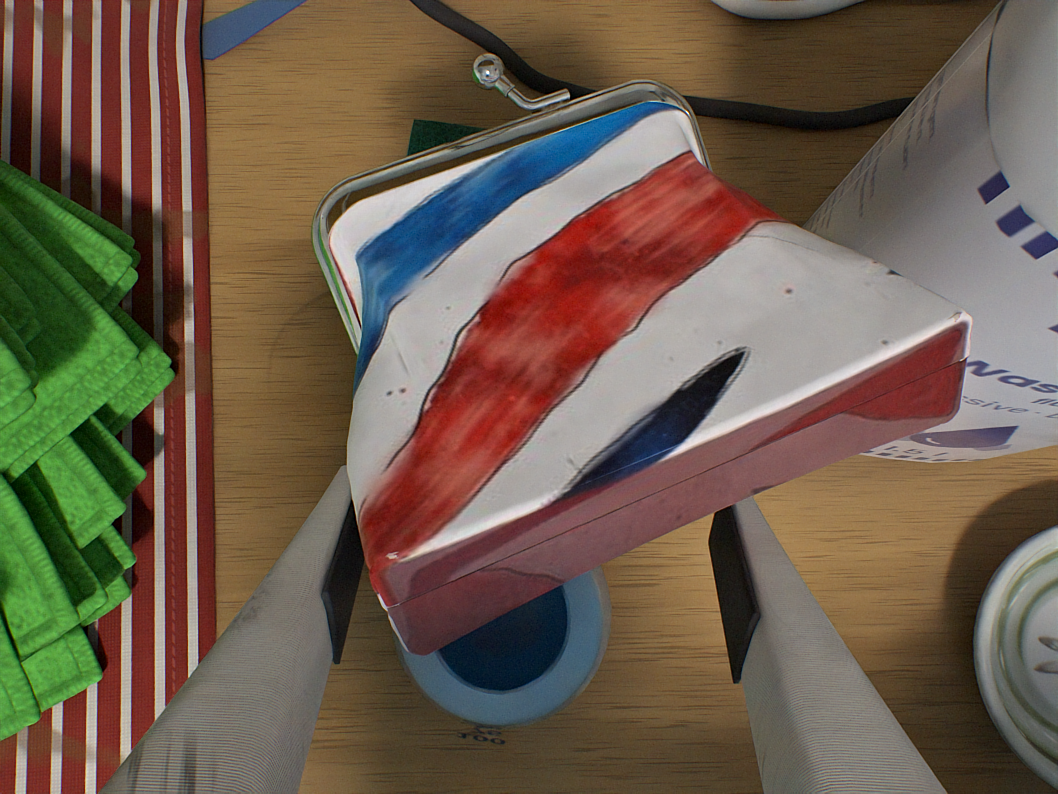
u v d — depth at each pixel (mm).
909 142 172
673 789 291
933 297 135
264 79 340
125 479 286
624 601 303
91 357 261
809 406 129
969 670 300
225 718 101
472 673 288
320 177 332
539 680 236
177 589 300
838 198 214
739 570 129
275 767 102
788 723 107
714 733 295
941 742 295
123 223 326
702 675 299
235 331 320
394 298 148
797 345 133
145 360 304
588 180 161
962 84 152
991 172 143
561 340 140
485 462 126
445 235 156
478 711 239
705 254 149
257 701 104
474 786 291
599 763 293
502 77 165
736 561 131
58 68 338
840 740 102
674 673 299
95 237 282
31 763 289
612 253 151
